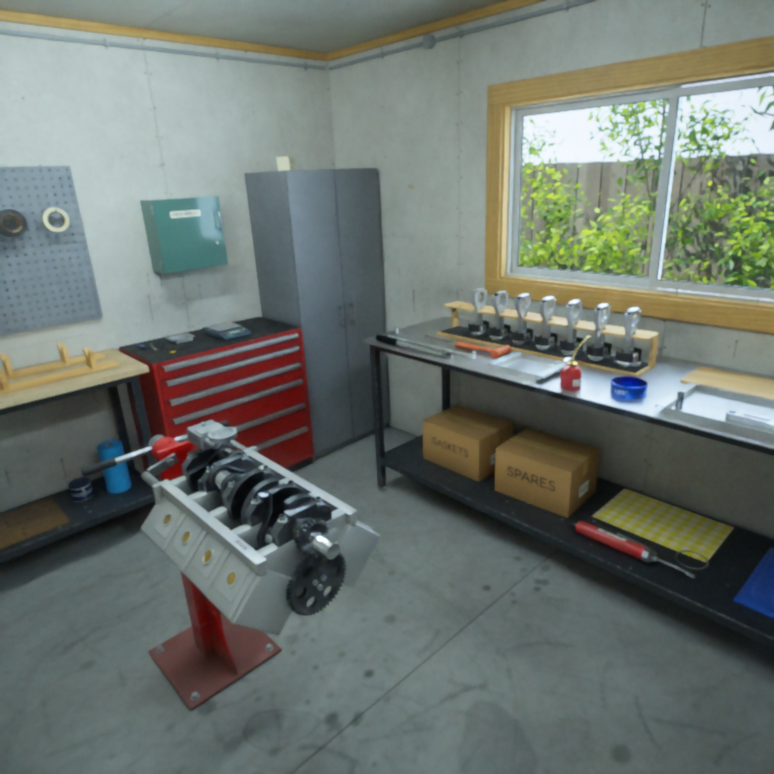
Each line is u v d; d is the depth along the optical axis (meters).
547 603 2.429
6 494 2.934
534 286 2.977
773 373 2.300
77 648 2.301
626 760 1.772
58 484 3.099
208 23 2.838
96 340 3.070
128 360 2.890
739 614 2.030
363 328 3.779
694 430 1.929
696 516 2.603
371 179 3.548
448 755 1.812
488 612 2.393
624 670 2.089
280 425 3.447
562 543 2.475
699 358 2.492
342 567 1.481
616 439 2.891
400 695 2.029
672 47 2.251
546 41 2.607
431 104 3.166
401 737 1.876
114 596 2.585
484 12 2.769
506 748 1.825
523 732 1.875
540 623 2.323
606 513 2.656
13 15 2.513
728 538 2.443
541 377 2.378
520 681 2.063
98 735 1.930
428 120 3.210
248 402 3.254
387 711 1.970
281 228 3.305
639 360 2.421
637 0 2.295
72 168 2.815
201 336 3.287
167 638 2.331
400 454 3.309
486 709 1.961
